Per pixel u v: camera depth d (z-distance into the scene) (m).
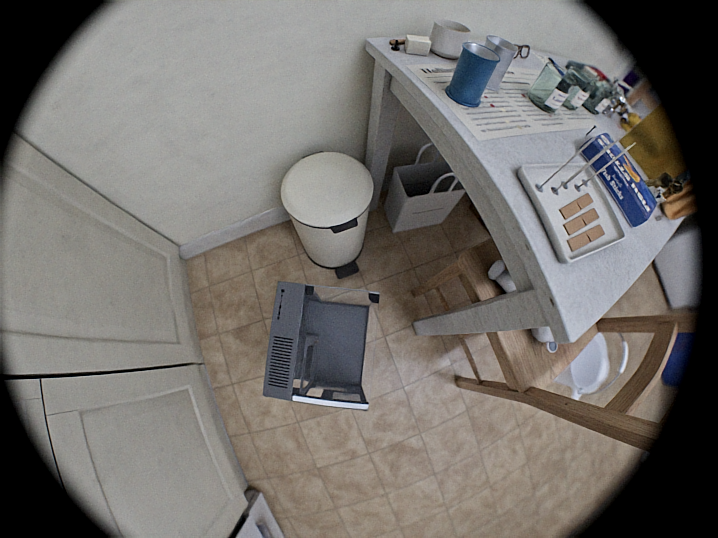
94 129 0.327
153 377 0.510
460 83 0.284
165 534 0.261
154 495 0.308
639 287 0.951
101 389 0.329
